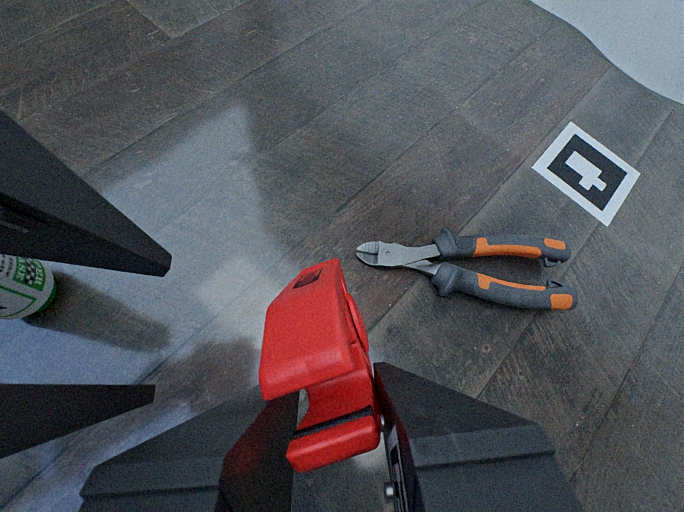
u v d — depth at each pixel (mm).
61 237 88
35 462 225
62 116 325
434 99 388
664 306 326
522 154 374
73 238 89
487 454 59
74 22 370
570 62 443
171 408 247
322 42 401
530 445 59
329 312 107
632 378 296
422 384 103
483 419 68
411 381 108
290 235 307
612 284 328
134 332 263
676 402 293
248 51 382
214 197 312
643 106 429
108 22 375
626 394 290
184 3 399
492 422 66
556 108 407
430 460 59
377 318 289
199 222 302
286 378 91
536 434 61
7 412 64
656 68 424
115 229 95
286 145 342
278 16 409
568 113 407
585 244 341
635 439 277
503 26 453
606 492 260
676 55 403
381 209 328
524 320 304
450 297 304
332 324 101
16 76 335
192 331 268
